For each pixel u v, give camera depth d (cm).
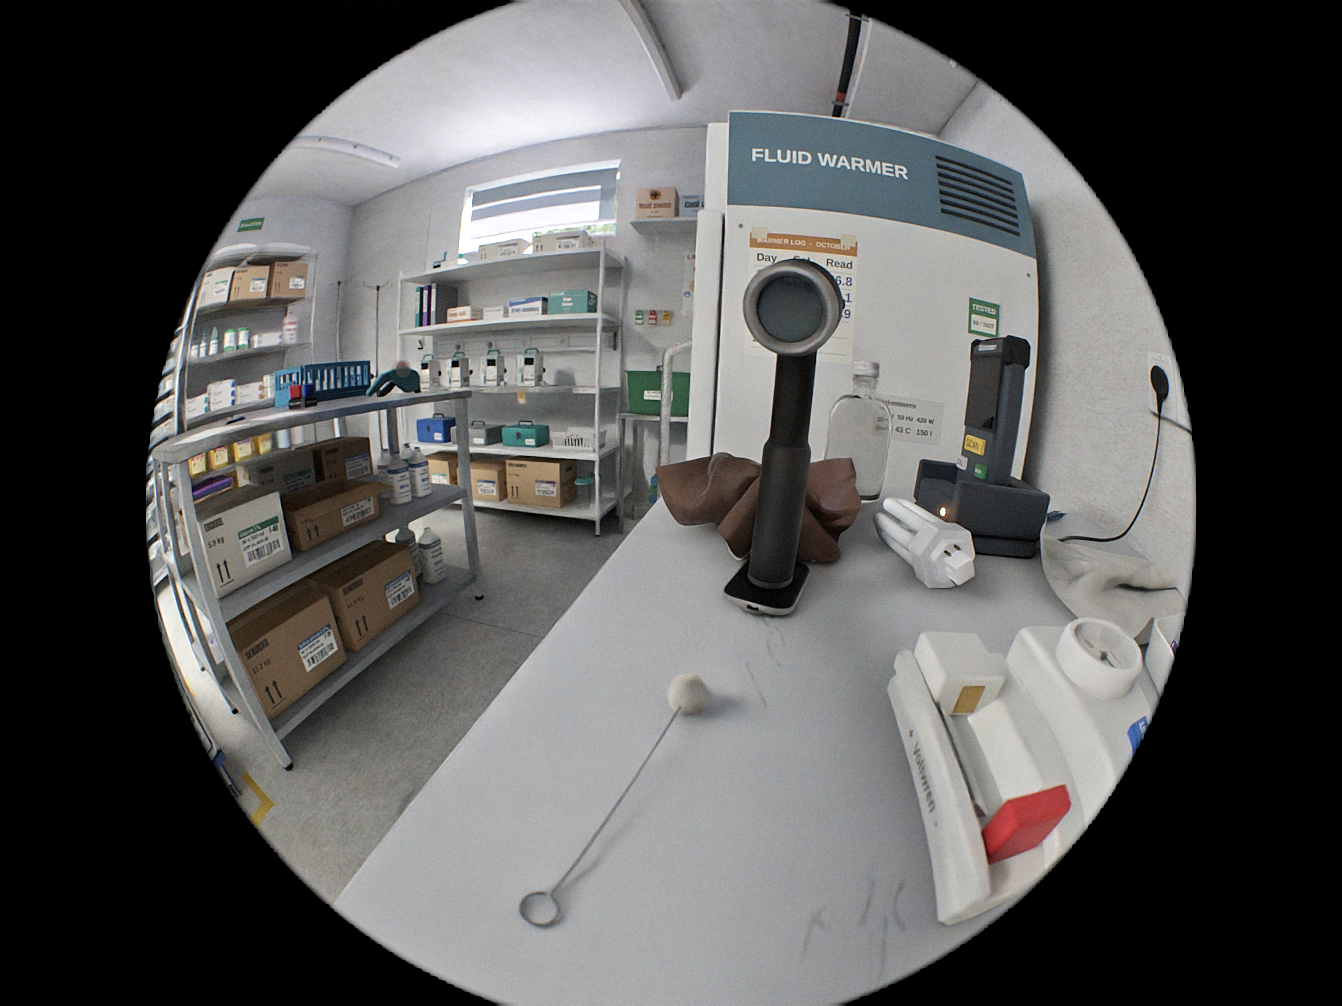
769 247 59.9
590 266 261.0
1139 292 25.6
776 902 8.5
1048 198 43.8
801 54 129.3
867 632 21.8
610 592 25.4
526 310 252.3
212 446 60.6
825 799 12.0
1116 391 39.0
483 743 13.7
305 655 98.1
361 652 121.5
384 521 131.4
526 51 127.5
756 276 19.1
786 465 22.7
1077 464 50.7
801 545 29.3
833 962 6.1
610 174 250.9
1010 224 48.8
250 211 153.4
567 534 275.8
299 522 100.3
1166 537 27.1
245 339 190.5
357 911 5.3
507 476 280.7
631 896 8.7
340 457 158.9
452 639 158.8
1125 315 32.4
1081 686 10.1
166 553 77.2
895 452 65.1
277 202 185.7
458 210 270.9
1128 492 37.2
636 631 21.7
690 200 223.2
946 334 57.9
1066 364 52.3
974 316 55.8
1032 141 37.4
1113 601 22.0
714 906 8.5
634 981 6.0
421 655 146.1
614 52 140.2
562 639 20.5
